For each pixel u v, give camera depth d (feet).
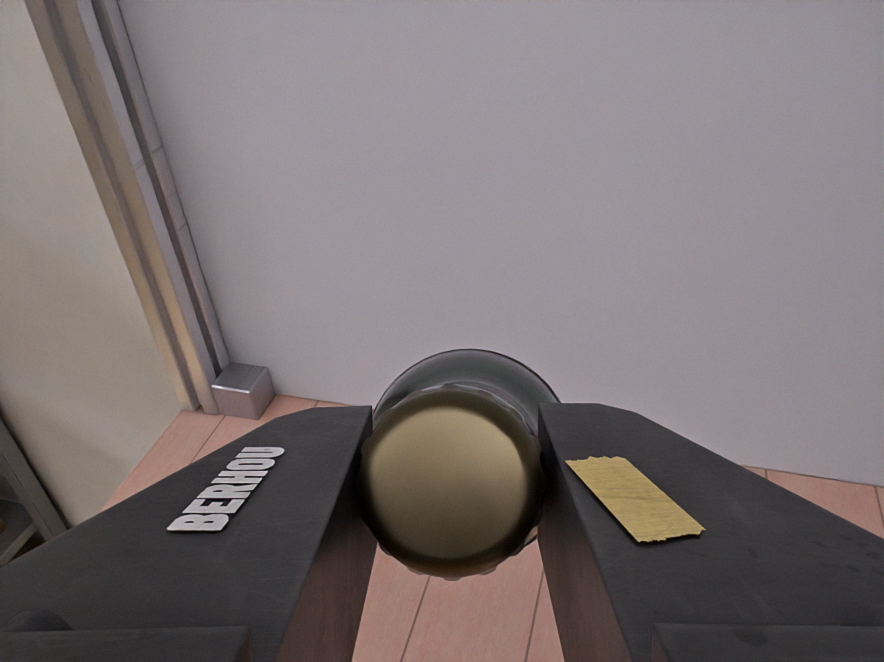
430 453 0.307
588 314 1.734
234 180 1.788
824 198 1.415
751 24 1.269
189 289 1.993
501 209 1.629
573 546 0.277
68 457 4.036
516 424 0.311
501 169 1.570
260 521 0.264
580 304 1.723
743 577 0.220
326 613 0.256
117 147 1.661
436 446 0.308
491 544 0.301
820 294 1.538
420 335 1.925
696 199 1.488
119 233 1.824
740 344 1.667
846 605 0.205
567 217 1.595
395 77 1.511
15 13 2.374
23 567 0.237
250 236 1.883
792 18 1.247
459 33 1.420
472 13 1.390
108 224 2.833
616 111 1.426
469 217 1.665
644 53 1.347
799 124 1.346
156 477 1.990
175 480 0.304
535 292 1.739
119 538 0.255
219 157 1.759
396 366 2.020
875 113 1.299
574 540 0.274
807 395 1.699
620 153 1.475
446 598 1.636
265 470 0.311
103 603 0.214
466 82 1.475
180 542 0.250
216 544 0.248
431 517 0.304
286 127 1.656
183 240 1.905
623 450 0.324
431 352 1.951
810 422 1.743
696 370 1.745
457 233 1.700
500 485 0.304
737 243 1.521
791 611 0.202
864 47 1.243
